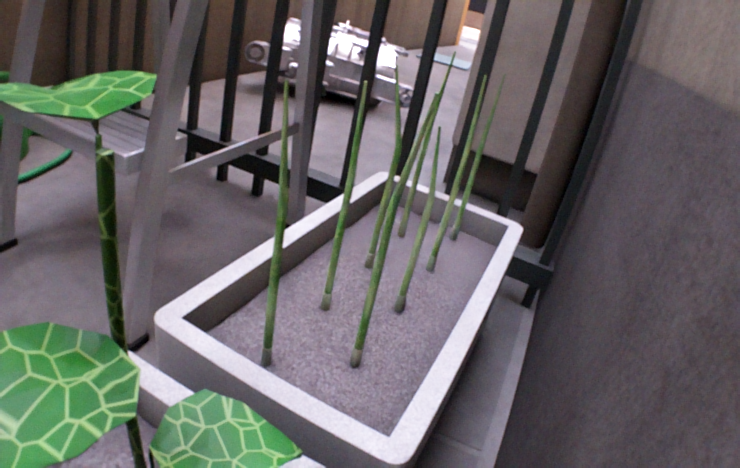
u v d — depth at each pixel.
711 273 0.172
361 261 0.575
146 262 0.547
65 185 0.898
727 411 0.119
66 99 0.145
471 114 0.761
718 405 0.126
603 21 0.729
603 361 0.288
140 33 1.004
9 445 0.114
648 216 0.307
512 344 0.737
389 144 1.483
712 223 0.187
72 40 1.121
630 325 0.262
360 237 0.624
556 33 0.657
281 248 0.348
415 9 3.476
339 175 1.195
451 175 0.814
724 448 0.111
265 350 0.391
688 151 0.255
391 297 0.523
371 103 1.793
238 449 0.215
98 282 0.673
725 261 0.161
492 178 1.226
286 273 0.525
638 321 0.249
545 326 0.624
